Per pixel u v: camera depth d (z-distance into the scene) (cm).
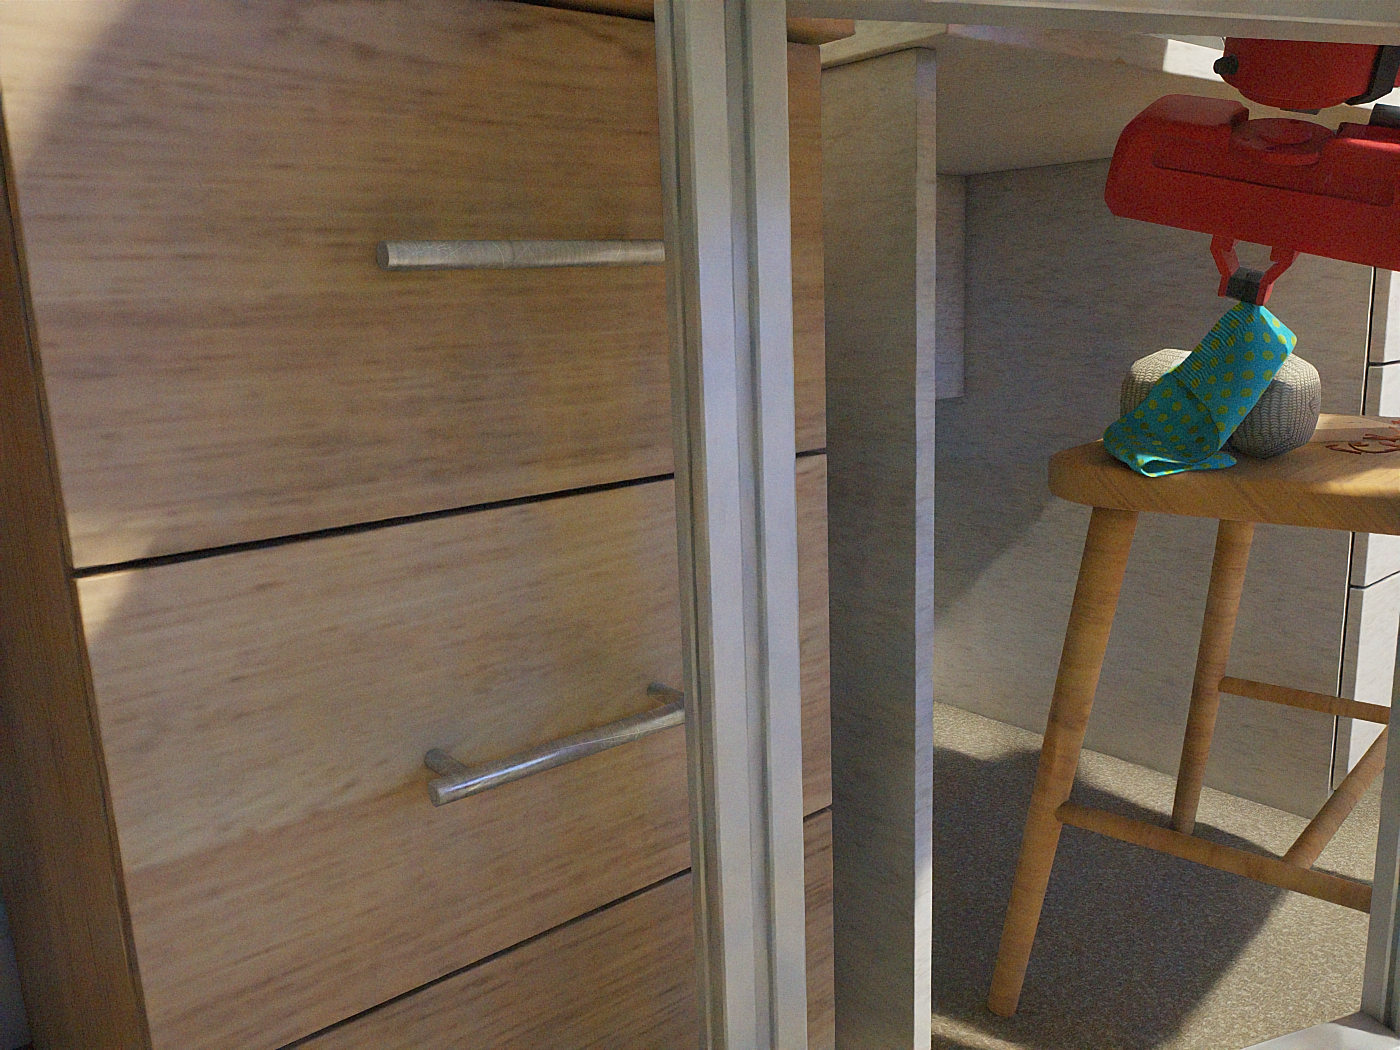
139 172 41.1
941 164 128.5
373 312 47.5
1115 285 129.7
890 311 68.6
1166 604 131.2
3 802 76.4
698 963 52.3
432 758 51.5
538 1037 58.4
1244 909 105.4
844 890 80.5
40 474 43.0
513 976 56.9
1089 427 135.2
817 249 63.3
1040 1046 87.7
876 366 70.2
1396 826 65.4
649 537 58.5
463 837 53.9
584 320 54.2
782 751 47.7
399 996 53.3
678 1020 64.7
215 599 45.0
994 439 146.2
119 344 41.5
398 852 51.8
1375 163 65.8
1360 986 93.3
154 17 40.7
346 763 49.5
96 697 42.7
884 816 76.1
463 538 51.7
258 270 44.3
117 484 42.1
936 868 115.2
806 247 62.7
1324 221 69.3
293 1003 49.5
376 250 47.2
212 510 44.4
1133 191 75.5
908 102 65.0
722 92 41.6
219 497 44.6
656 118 55.2
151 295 42.0
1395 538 117.6
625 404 56.4
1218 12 48.2
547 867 57.3
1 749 71.6
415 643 50.9
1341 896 73.8
